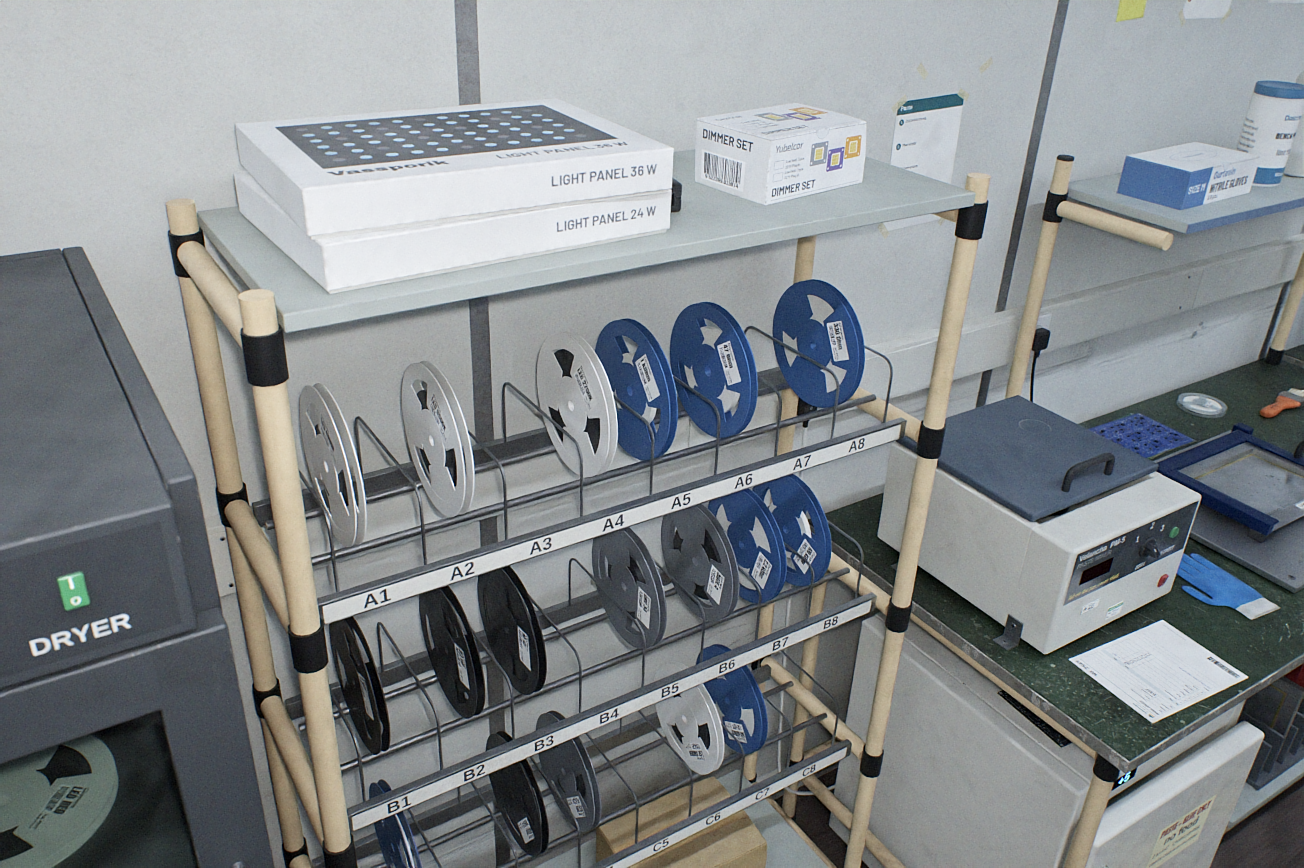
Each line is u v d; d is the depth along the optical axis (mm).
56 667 662
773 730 2189
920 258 1823
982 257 1913
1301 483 1984
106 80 1055
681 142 1456
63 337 870
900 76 1623
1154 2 1874
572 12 1291
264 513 1221
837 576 1626
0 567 617
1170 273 2233
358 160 952
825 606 2104
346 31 1158
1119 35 1860
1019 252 1965
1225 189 1802
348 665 1270
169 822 920
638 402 1297
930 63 1645
